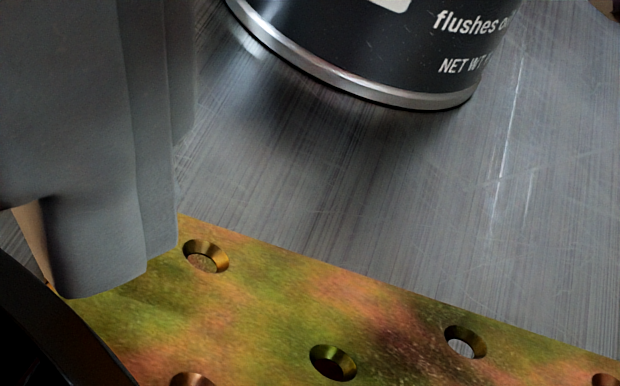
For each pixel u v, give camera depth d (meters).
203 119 0.278
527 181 0.313
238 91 0.292
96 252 0.113
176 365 0.207
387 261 0.265
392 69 0.308
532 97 0.348
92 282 0.118
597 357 0.254
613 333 0.278
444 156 0.306
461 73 0.317
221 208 0.257
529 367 0.243
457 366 0.235
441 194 0.293
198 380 0.207
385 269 0.263
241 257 0.234
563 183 0.319
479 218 0.292
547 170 0.321
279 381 0.214
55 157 0.096
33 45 0.084
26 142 0.093
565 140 0.337
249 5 0.314
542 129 0.336
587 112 0.354
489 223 0.292
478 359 0.239
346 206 0.274
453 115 0.323
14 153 0.093
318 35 0.305
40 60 0.086
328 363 0.232
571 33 0.391
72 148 0.096
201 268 0.237
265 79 0.300
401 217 0.280
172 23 0.092
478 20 0.307
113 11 0.086
